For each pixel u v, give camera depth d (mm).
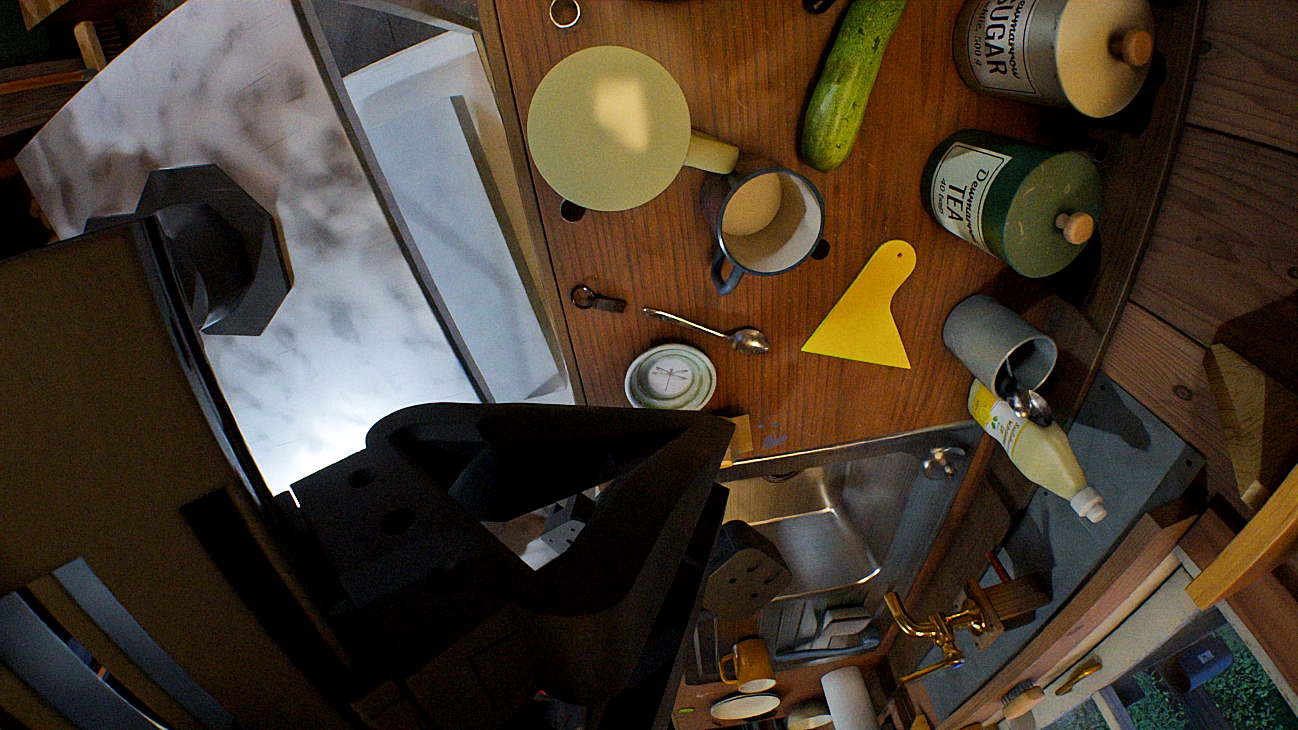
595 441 86
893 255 435
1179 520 306
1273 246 222
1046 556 536
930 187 382
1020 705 509
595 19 310
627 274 436
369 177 406
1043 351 419
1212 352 276
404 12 550
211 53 309
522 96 338
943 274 454
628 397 491
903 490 679
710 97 349
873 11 282
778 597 815
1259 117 206
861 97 316
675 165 269
